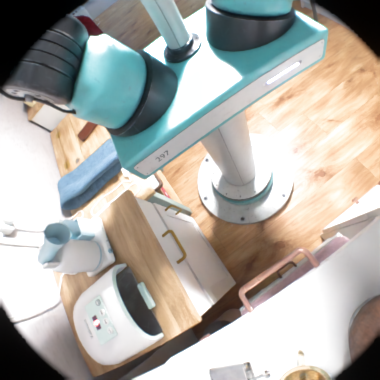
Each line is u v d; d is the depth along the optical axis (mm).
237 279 1021
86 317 431
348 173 956
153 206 719
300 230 976
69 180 902
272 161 1063
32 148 965
